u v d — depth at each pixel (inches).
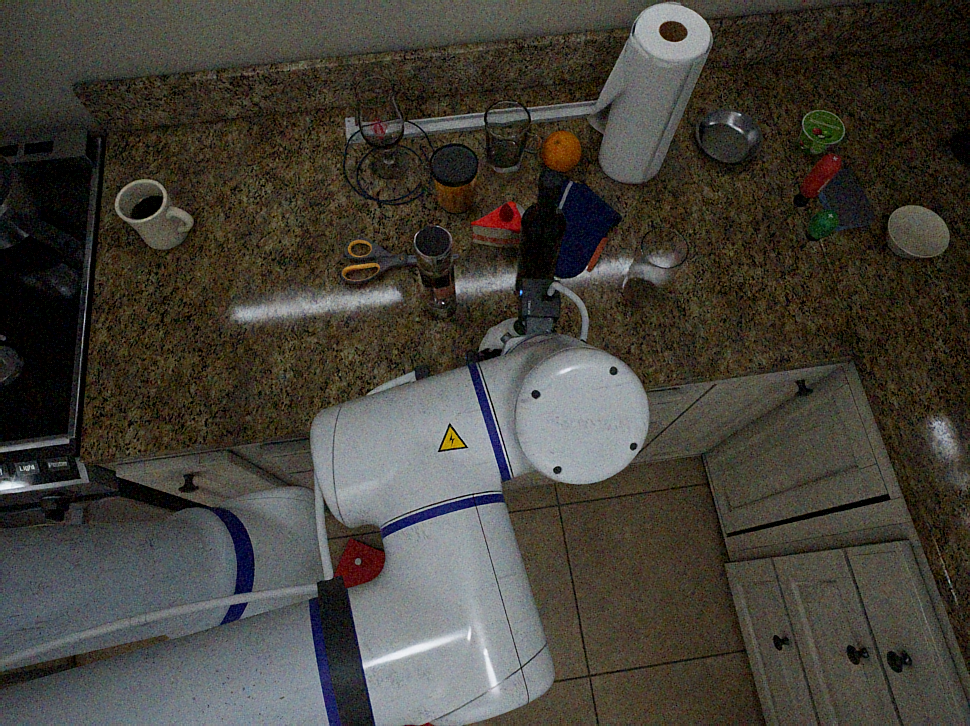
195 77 42.50
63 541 23.97
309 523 34.25
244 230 43.02
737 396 47.39
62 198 44.06
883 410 39.03
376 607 16.50
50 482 38.32
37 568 22.47
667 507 72.18
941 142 46.21
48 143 45.04
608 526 71.37
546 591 68.87
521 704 16.15
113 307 40.90
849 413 42.89
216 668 15.15
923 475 37.54
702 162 45.37
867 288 41.91
